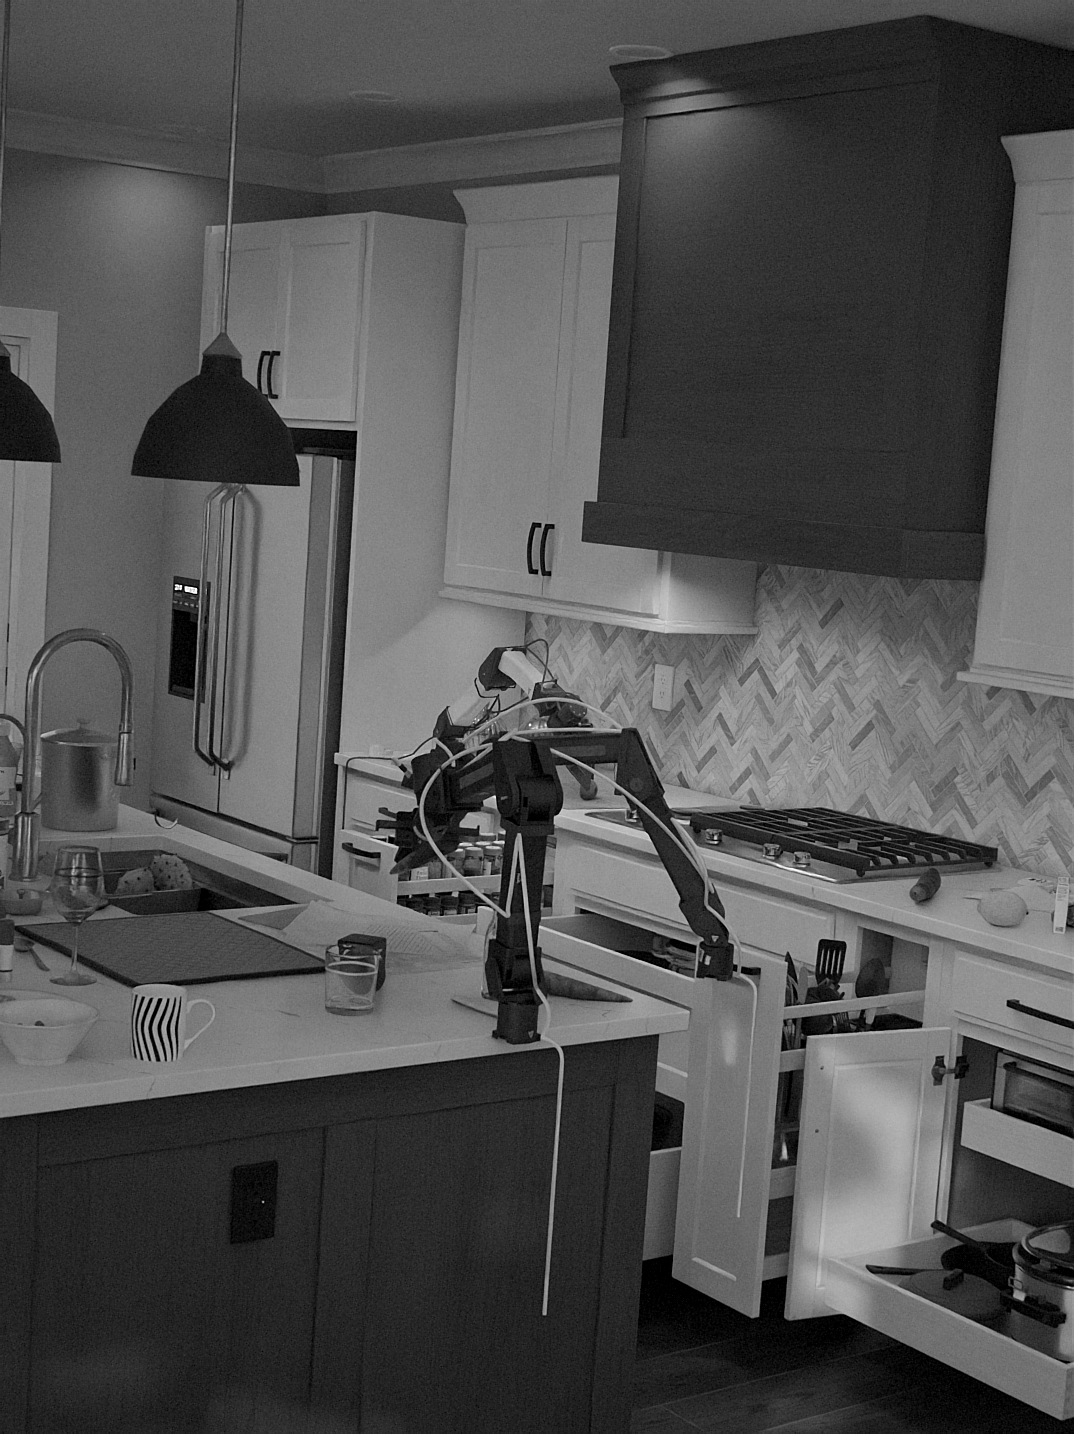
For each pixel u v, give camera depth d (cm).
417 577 649.4
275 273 667.1
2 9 522.8
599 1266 363.8
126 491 734.6
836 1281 435.1
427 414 644.2
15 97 662.2
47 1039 303.1
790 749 581.9
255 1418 327.6
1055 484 470.4
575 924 555.3
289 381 663.2
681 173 529.6
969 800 532.3
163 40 549.3
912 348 469.4
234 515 666.0
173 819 700.0
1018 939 439.4
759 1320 476.8
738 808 580.7
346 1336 334.5
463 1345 349.1
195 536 685.8
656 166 537.0
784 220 501.4
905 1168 452.5
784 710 583.5
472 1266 348.1
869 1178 448.7
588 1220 361.1
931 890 472.2
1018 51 475.1
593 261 595.3
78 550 727.3
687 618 579.8
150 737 751.6
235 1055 318.4
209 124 691.2
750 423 511.4
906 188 470.2
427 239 636.4
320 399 648.1
